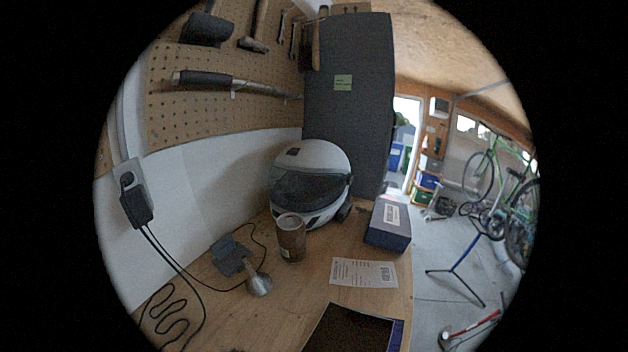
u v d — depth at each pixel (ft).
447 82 3.669
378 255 1.073
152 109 0.323
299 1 0.737
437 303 2.203
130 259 0.282
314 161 1.092
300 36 1.125
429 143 6.696
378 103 1.432
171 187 0.634
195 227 0.863
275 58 1.013
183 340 0.244
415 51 2.625
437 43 1.580
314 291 0.796
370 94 1.421
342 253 1.114
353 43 1.127
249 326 0.512
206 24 0.220
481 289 1.768
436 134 6.214
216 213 1.063
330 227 1.427
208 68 0.529
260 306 0.653
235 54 0.641
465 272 2.720
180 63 0.330
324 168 1.108
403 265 0.941
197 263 0.824
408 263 0.951
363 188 2.031
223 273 0.787
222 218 1.135
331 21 1.006
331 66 1.425
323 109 1.780
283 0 0.540
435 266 3.427
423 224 5.696
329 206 1.250
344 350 0.413
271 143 1.552
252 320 0.553
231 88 0.780
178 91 0.430
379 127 1.568
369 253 1.101
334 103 1.677
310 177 1.943
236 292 0.706
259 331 0.498
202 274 0.750
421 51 2.453
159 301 0.370
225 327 0.458
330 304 0.695
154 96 0.297
